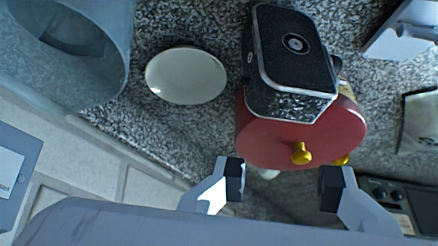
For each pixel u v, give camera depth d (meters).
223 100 0.447
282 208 0.849
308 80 0.256
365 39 0.352
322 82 0.259
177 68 0.385
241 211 0.652
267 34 0.279
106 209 0.119
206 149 0.569
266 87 0.249
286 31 0.290
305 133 0.382
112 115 0.395
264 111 0.269
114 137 0.400
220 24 0.335
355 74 0.401
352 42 0.356
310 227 0.108
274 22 0.293
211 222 0.111
